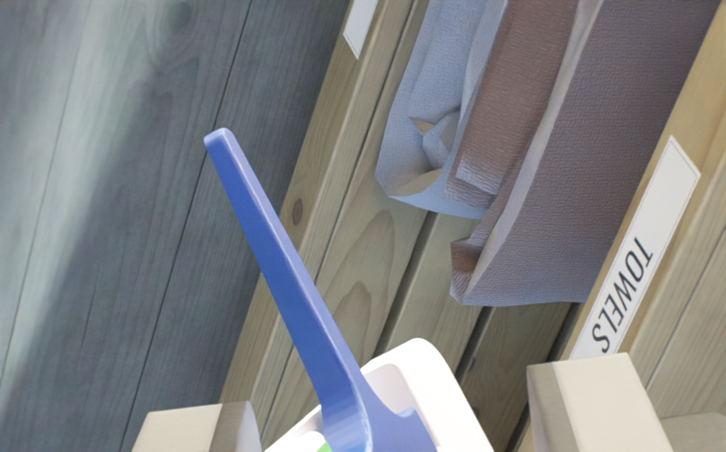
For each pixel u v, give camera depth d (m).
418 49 1.174
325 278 1.282
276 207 1.433
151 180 1.378
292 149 1.402
